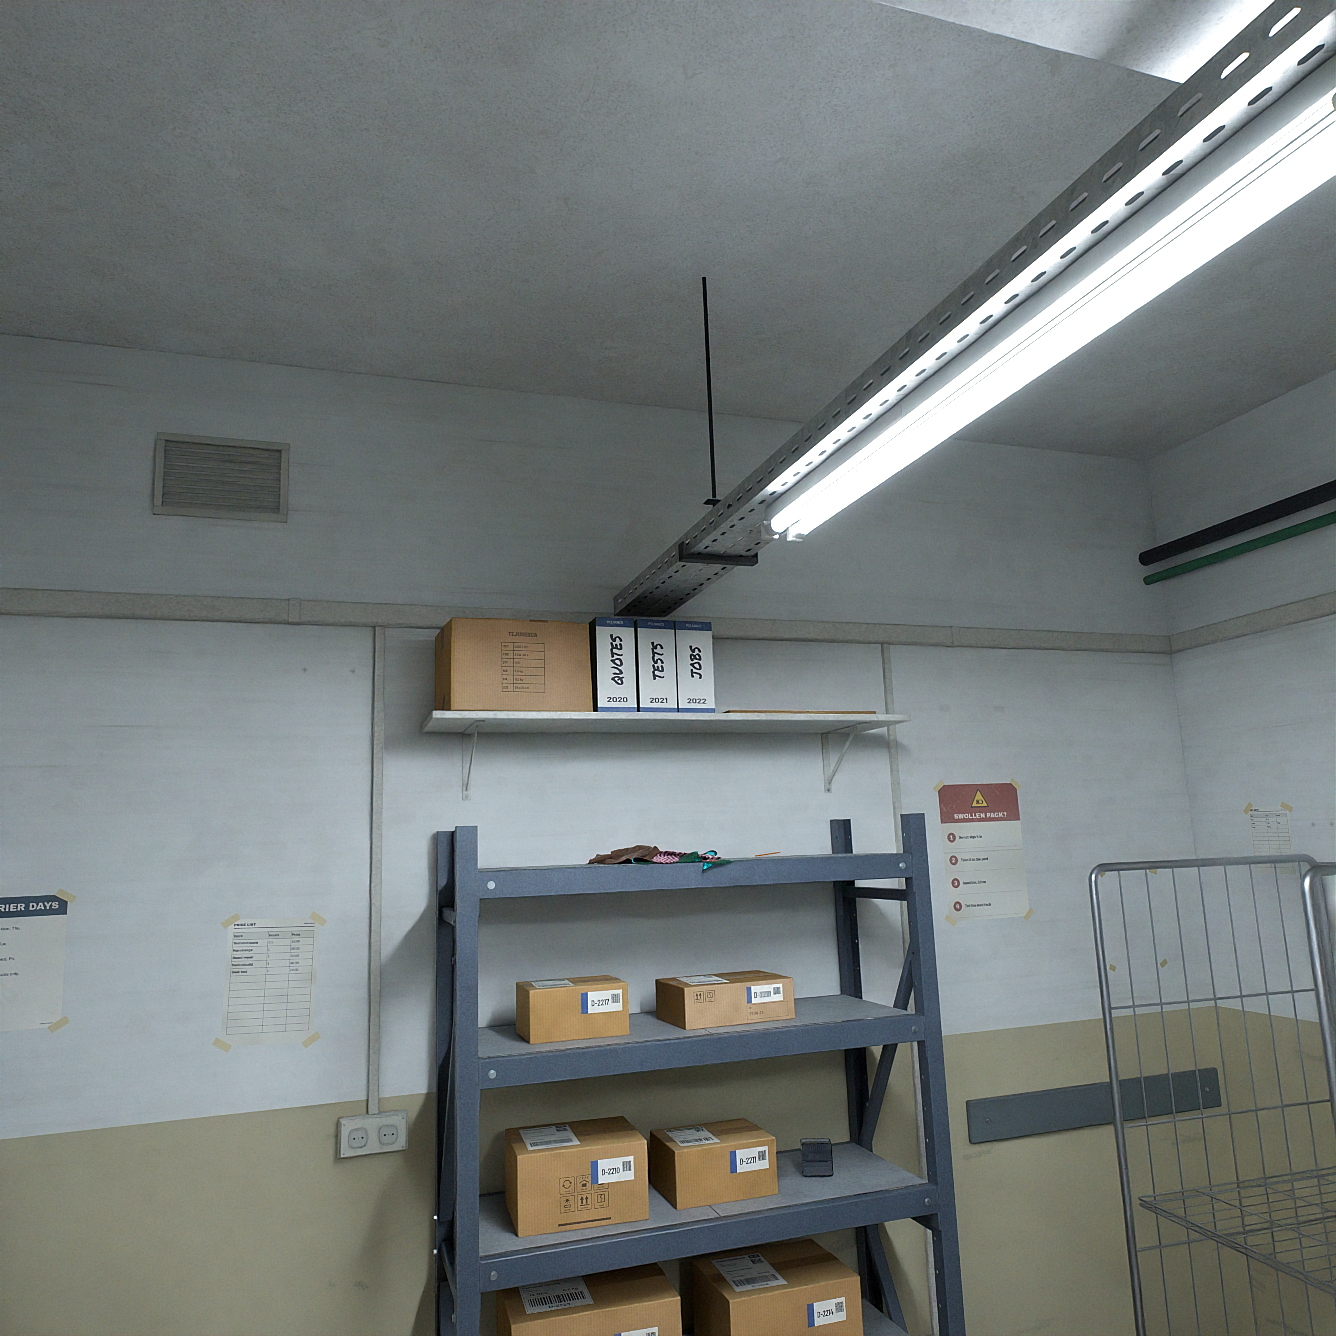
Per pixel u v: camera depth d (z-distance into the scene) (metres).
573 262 2.320
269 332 2.578
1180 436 3.483
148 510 2.571
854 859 2.541
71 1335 2.222
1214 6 0.914
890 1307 2.662
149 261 2.256
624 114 1.858
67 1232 2.252
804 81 1.794
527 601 2.849
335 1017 2.503
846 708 3.115
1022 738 3.305
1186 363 2.937
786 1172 2.598
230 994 2.437
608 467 3.001
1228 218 1.009
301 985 2.490
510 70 1.744
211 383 2.676
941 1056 2.518
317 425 2.746
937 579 3.307
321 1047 2.481
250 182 2.006
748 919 2.893
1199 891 3.426
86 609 2.451
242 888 2.487
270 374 2.730
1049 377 2.995
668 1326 2.247
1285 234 2.313
